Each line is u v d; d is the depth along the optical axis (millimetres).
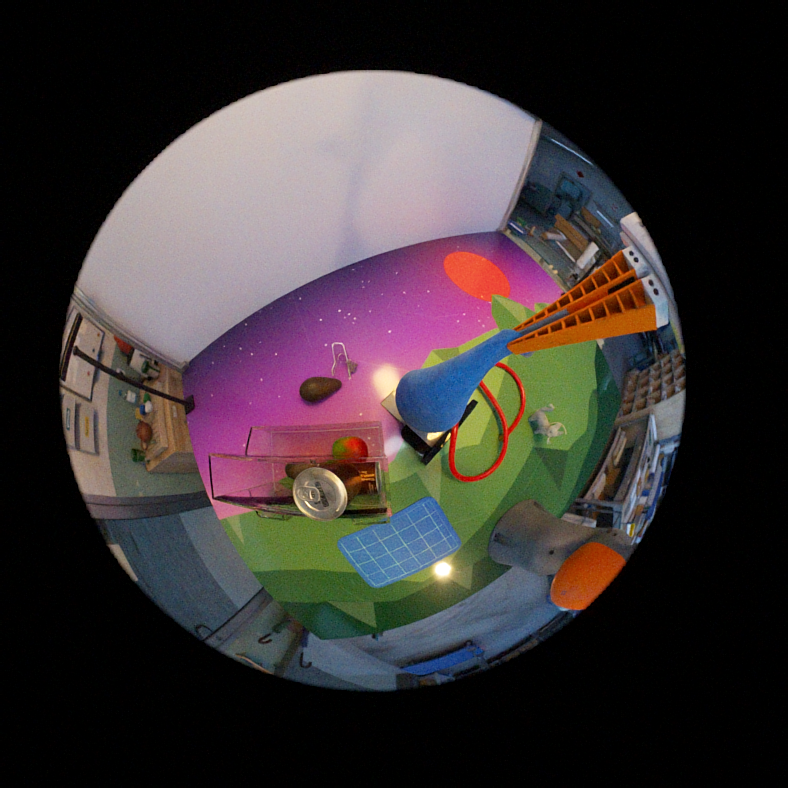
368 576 380
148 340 383
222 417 538
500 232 824
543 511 344
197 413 543
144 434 497
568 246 1062
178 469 763
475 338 597
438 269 697
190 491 822
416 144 286
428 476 477
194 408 546
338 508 217
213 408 548
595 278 54
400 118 178
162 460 563
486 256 739
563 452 459
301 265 603
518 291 670
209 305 498
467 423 516
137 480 419
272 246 473
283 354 597
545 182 1892
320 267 656
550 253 1033
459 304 640
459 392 197
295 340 611
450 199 557
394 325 616
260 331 630
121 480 293
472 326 611
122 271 143
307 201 392
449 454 433
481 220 725
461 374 181
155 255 217
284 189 321
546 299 664
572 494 399
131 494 322
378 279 681
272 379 573
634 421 761
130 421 534
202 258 350
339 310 640
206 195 199
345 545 418
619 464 866
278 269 564
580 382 533
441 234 752
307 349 599
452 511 442
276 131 135
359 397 549
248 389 565
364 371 571
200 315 500
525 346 115
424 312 629
